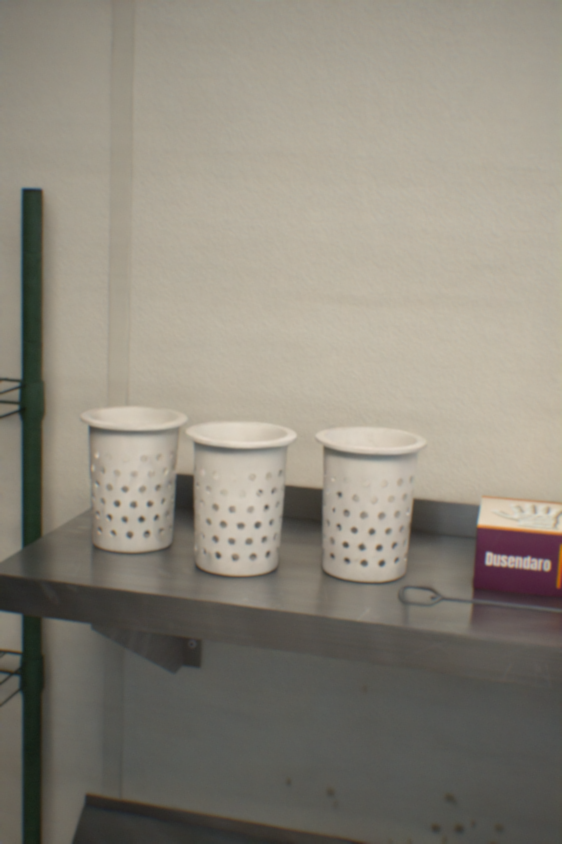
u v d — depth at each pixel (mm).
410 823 1396
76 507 1436
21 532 1462
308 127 1285
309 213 1301
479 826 1375
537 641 1012
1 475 1455
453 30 1229
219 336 1352
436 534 1320
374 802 1403
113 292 1373
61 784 1510
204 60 1301
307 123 1284
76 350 1400
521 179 1237
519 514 1182
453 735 1363
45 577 1122
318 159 1288
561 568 1122
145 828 1467
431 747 1373
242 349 1348
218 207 1326
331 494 1146
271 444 1118
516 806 1359
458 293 1275
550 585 1127
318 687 1396
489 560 1135
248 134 1303
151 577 1135
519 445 1286
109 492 1195
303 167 1294
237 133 1306
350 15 1253
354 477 1125
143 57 1318
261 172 1306
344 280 1304
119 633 1217
